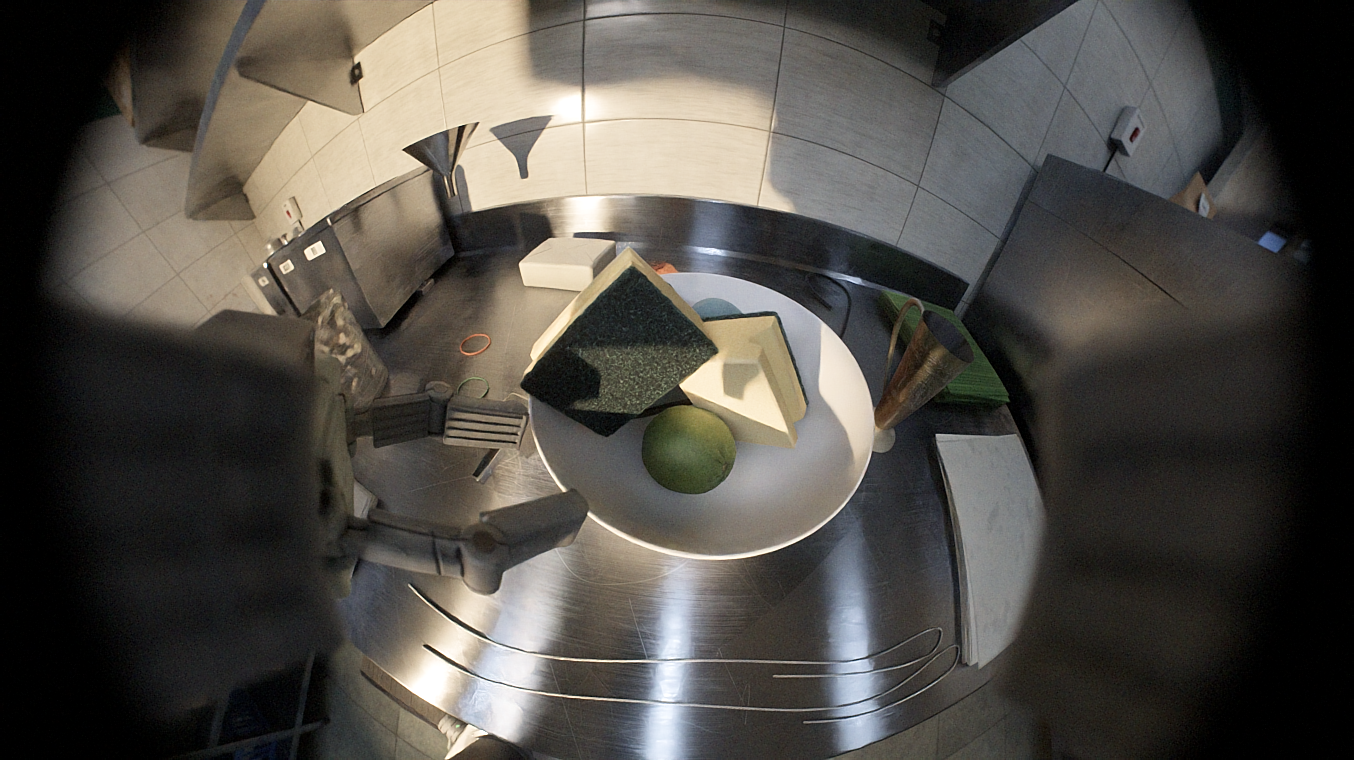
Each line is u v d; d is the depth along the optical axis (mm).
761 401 183
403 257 349
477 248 505
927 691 93
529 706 105
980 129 185
